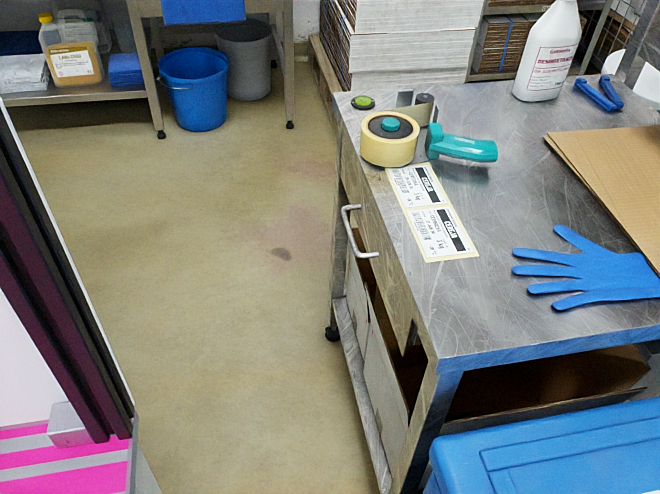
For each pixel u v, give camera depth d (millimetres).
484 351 647
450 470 687
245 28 2545
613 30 2623
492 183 880
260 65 2455
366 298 1164
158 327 1621
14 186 355
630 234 789
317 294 1735
